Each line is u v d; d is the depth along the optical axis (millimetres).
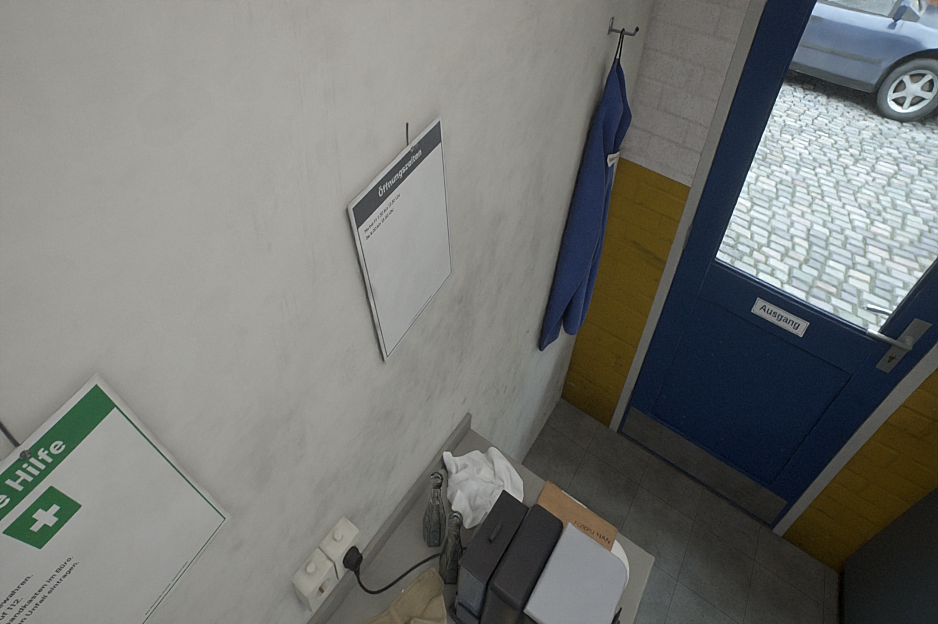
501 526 956
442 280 943
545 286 1616
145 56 368
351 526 946
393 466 1083
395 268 787
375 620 1047
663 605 1951
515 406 1854
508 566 884
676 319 2044
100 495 458
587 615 815
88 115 348
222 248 502
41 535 419
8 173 320
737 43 1468
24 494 394
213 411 569
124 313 429
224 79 434
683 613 1929
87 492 444
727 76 1526
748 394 1986
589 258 1570
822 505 1964
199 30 397
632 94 1740
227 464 621
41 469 399
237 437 621
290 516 794
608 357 2360
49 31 312
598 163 1409
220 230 491
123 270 415
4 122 309
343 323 737
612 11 1254
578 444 2485
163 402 501
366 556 1096
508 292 1322
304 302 645
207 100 428
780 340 1803
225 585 703
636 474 2376
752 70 1477
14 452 376
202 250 481
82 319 397
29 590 428
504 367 1541
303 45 495
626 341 2253
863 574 1845
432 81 708
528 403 2031
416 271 847
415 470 1206
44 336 375
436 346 1051
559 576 861
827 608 1956
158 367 481
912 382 1567
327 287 675
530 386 1949
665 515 2229
